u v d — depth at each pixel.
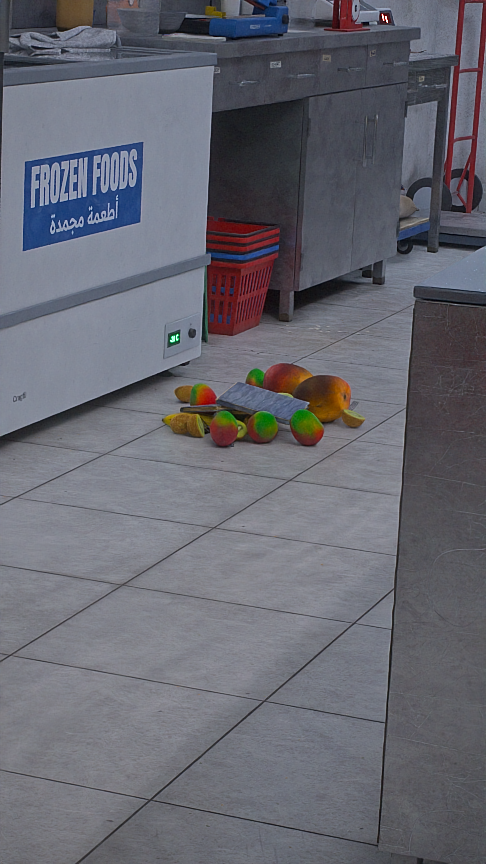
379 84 7.175
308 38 6.436
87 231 5.171
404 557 2.598
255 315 6.650
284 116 6.637
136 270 5.458
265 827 2.985
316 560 4.251
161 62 5.434
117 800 3.051
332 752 3.268
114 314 5.372
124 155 5.305
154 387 5.742
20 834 2.923
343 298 7.265
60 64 5.016
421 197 9.137
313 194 6.736
